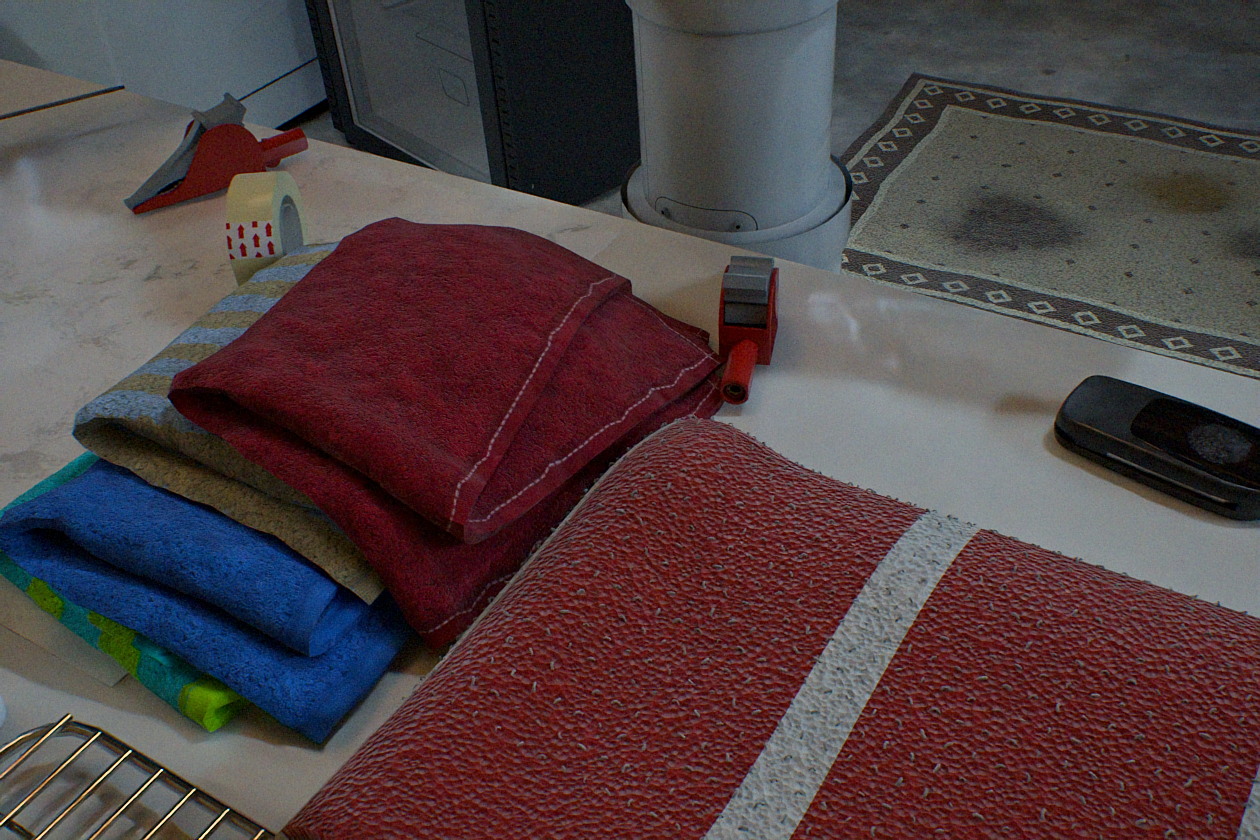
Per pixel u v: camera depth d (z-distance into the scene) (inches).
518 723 12.84
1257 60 92.85
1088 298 69.64
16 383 19.73
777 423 17.85
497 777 12.35
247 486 15.04
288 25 89.12
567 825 11.95
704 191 26.61
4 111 28.18
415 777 12.17
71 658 15.12
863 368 18.74
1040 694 12.88
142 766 13.10
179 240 23.00
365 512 14.16
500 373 15.82
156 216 23.78
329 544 14.50
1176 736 12.38
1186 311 68.17
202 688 14.04
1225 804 11.80
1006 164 82.32
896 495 16.53
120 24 77.34
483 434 15.18
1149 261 72.10
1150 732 12.44
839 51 98.96
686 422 16.60
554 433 15.95
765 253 26.84
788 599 14.13
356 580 14.40
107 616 14.17
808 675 13.30
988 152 83.77
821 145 26.83
